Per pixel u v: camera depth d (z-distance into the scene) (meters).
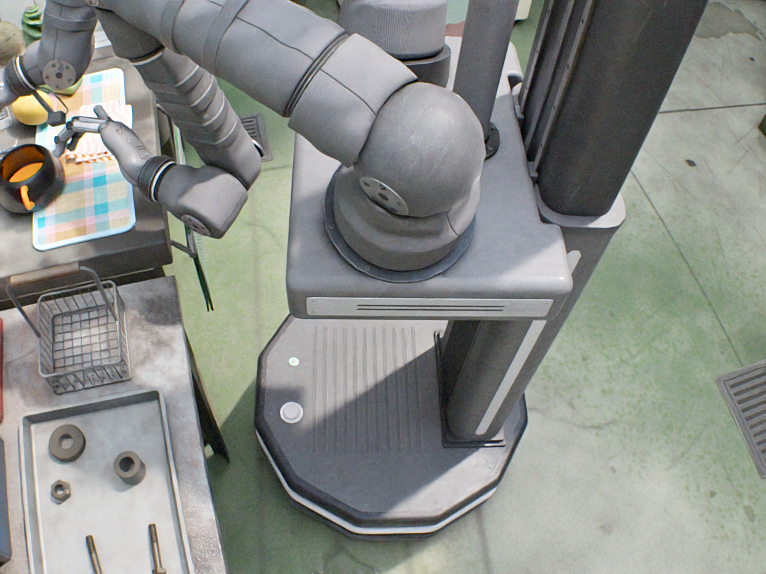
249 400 1.687
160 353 0.919
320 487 1.324
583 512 1.572
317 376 1.458
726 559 1.506
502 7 0.641
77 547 0.759
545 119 0.774
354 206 0.630
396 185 0.539
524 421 1.432
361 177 0.561
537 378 1.771
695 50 2.688
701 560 1.506
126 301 0.960
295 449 1.365
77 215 0.973
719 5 2.953
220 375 1.719
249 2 0.529
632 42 0.571
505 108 0.869
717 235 2.095
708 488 1.614
